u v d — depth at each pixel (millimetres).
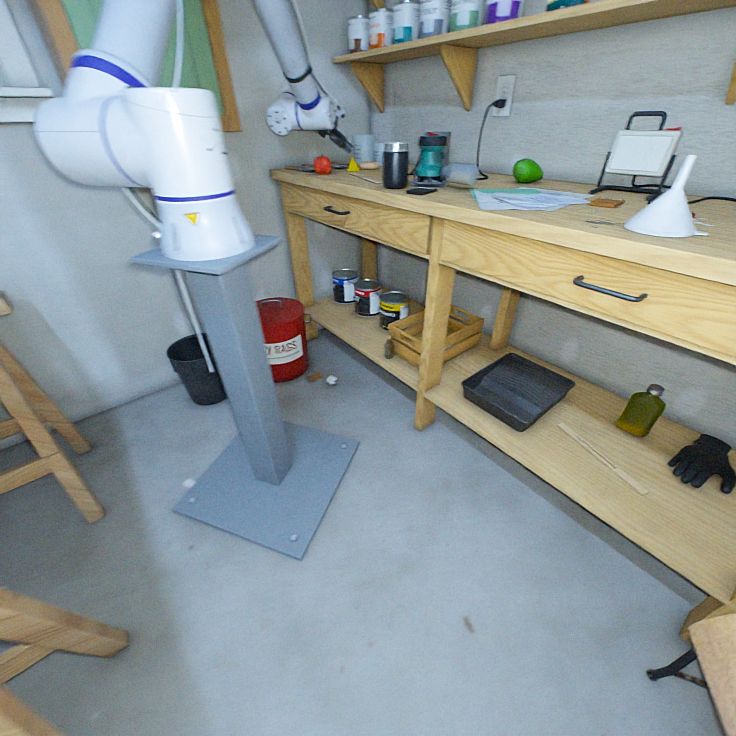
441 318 1185
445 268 1074
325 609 947
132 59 706
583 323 1327
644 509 938
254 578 1014
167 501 1222
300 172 1473
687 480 987
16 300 1248
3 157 1080
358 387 1722
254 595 978
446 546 1081
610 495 973
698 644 630
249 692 813
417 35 1291
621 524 904
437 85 1421
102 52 667
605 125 1054
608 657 855
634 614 928
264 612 944
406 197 1002
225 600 969
